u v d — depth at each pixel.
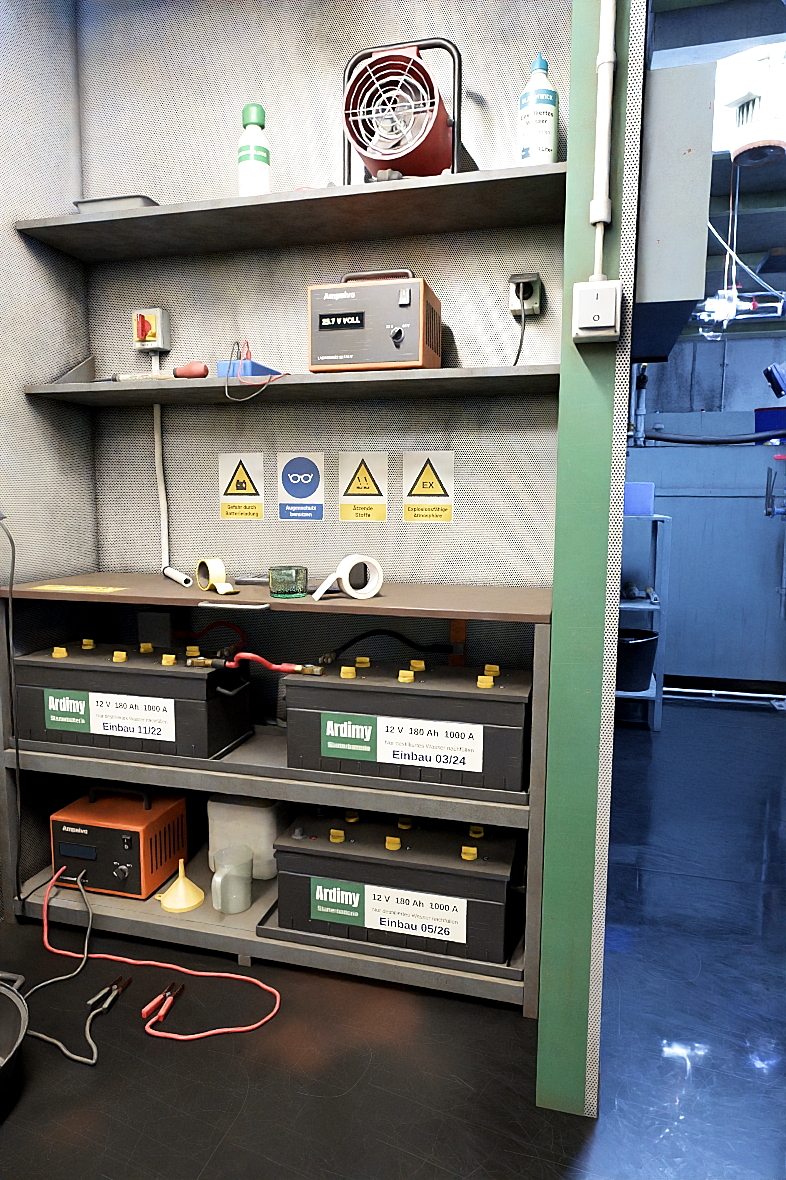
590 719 1.160
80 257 1.950
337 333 1.593
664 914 1.847
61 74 1.889
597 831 1.179
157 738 1.655
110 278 1.996
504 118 1.693
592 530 1.126
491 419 1.780
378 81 1.595
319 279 1.849
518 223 1.692
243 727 1.794
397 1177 1.126
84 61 1.942
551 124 1.469
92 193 1.981
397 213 1.637
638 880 2.011
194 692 1.617
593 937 1.201
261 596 1.593
